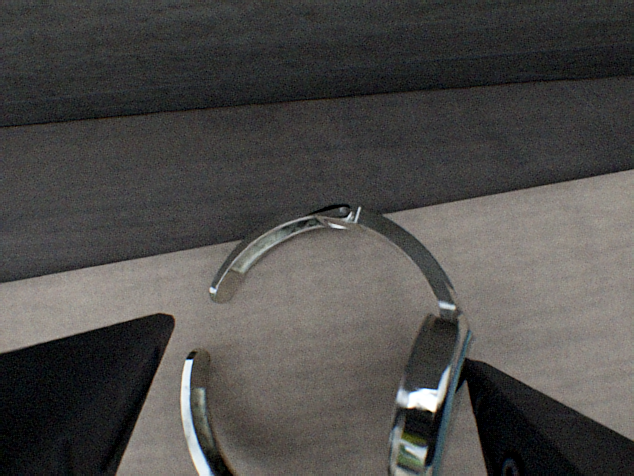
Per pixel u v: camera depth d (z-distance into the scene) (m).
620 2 0.092
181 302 0.111
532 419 0.074
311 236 0.113
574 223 0.110
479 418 0.091
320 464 0.101
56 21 0.088
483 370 0.094
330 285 0.110
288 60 0.106
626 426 0.100
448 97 0.123
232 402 0.105
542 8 0.093
